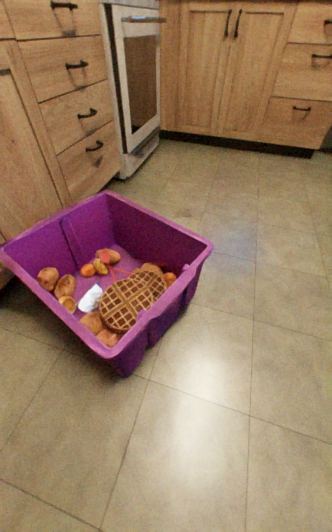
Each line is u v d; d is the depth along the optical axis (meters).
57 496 0.513
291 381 0.689
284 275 0.978
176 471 0.546
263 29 1.359
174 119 1.849
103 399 0.646
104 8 0.926
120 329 0.677
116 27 0.961
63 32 0.779
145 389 0.666
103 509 0.501
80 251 0.907
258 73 1.505
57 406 0.632
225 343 0.766
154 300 0.768
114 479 0.534
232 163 1.742
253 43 1.413
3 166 0.690
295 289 0.928
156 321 0.638
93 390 0.661
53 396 0.648
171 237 0.792
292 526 0.490
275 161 1.784
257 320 0.828
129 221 0.904
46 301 0.548
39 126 0.772
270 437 0.595
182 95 1.715
